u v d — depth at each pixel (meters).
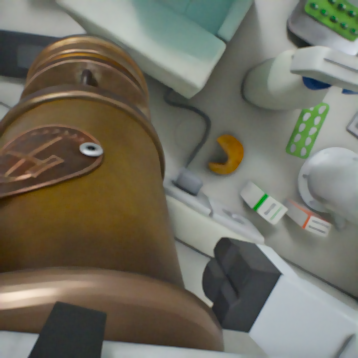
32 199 0.069
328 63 0.272
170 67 0.298
